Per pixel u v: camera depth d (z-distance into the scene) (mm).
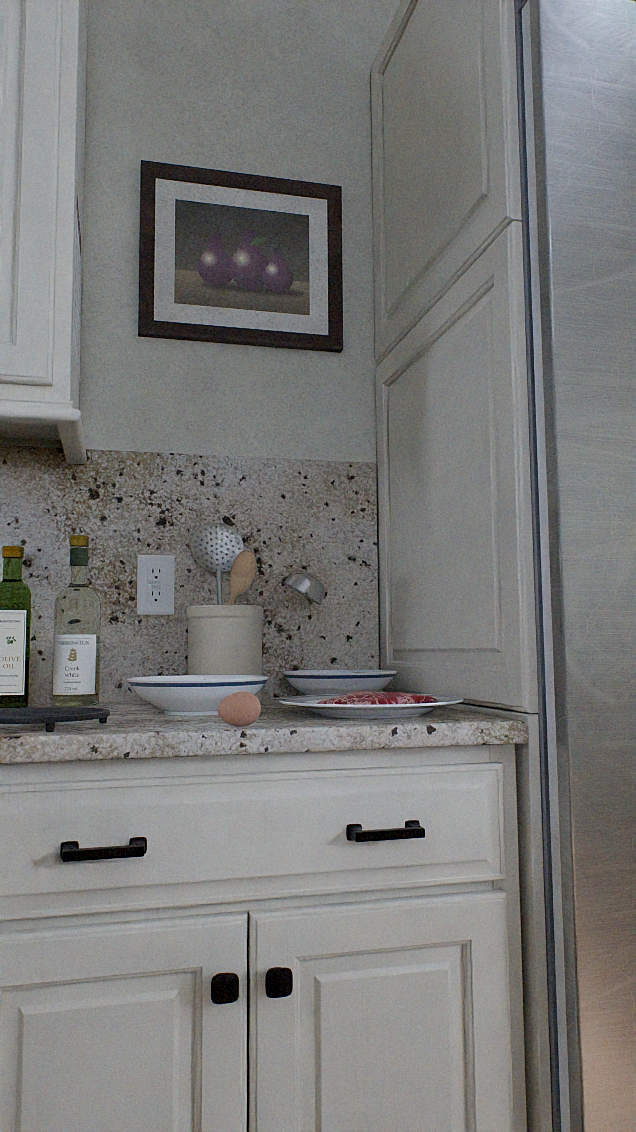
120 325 1659
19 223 1292
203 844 984
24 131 1308
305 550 1682
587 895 1024
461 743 1058
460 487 1324
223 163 1746
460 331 1334
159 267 1676
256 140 1769
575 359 1097
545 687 1110
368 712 1123
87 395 1629
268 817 1006
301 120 1799
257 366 1719
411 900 1044
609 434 1098
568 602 1058
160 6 1747
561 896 1049
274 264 1735
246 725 1047
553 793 1072
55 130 1324
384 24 1872
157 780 985
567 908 1031
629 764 1056
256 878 998
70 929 946
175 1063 956
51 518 1568
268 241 1737
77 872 948
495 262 1211
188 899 979
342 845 1024
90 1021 937
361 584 1703
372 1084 1005
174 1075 953
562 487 1073
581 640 1057
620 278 1126
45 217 1303
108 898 959
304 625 1666
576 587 1063
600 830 1037
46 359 1281
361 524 1716
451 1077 1032
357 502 1719
